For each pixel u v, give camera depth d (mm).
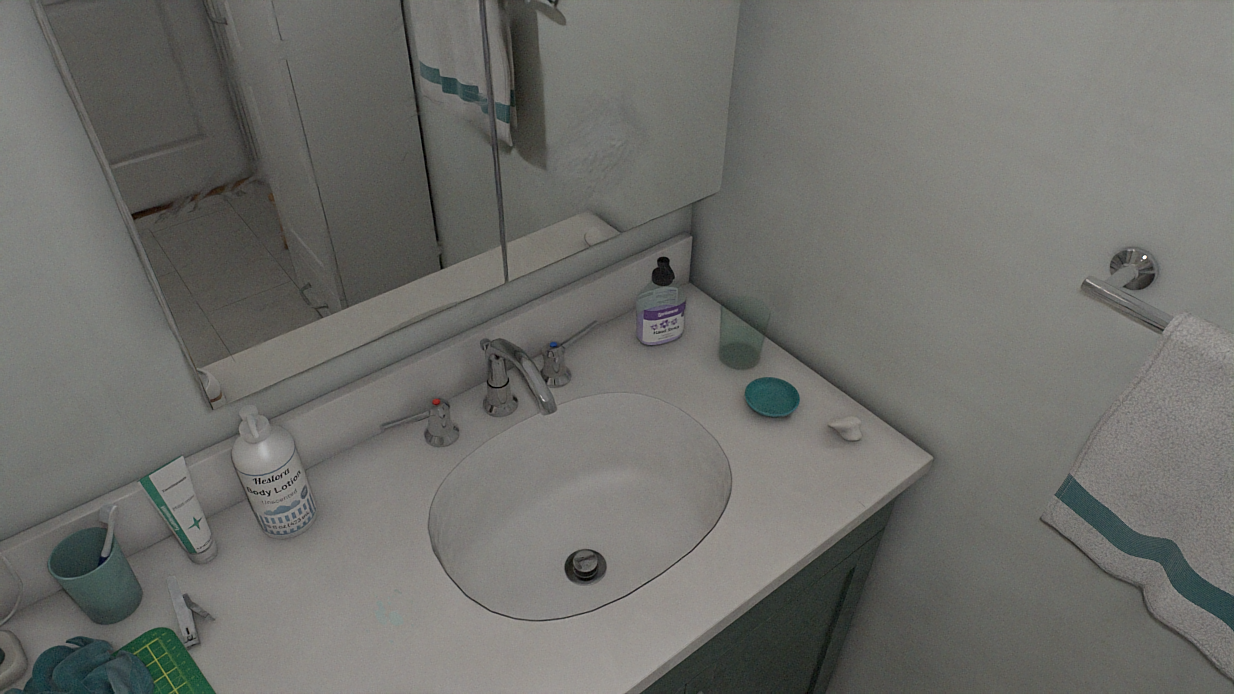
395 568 1076
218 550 1094
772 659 1377
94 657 955
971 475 1198
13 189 802
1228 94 763
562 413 1312
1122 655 1112
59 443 967
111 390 973
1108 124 857
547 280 1334
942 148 1023
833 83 1115
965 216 1036
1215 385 797
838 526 1131
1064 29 854
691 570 1078
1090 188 898
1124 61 821
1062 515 995
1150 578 945
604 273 1390
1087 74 854
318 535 1114
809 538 1116
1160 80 803
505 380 1256
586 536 1332
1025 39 890
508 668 976
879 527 1331
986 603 1278
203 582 1058
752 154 1292
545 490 1367
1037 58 888
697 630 1014
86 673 951
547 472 1360
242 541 1105
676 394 1319
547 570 1285
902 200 1102
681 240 1464
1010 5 888
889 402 1271
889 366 1241
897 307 1183
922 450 1235
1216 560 856
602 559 1298
